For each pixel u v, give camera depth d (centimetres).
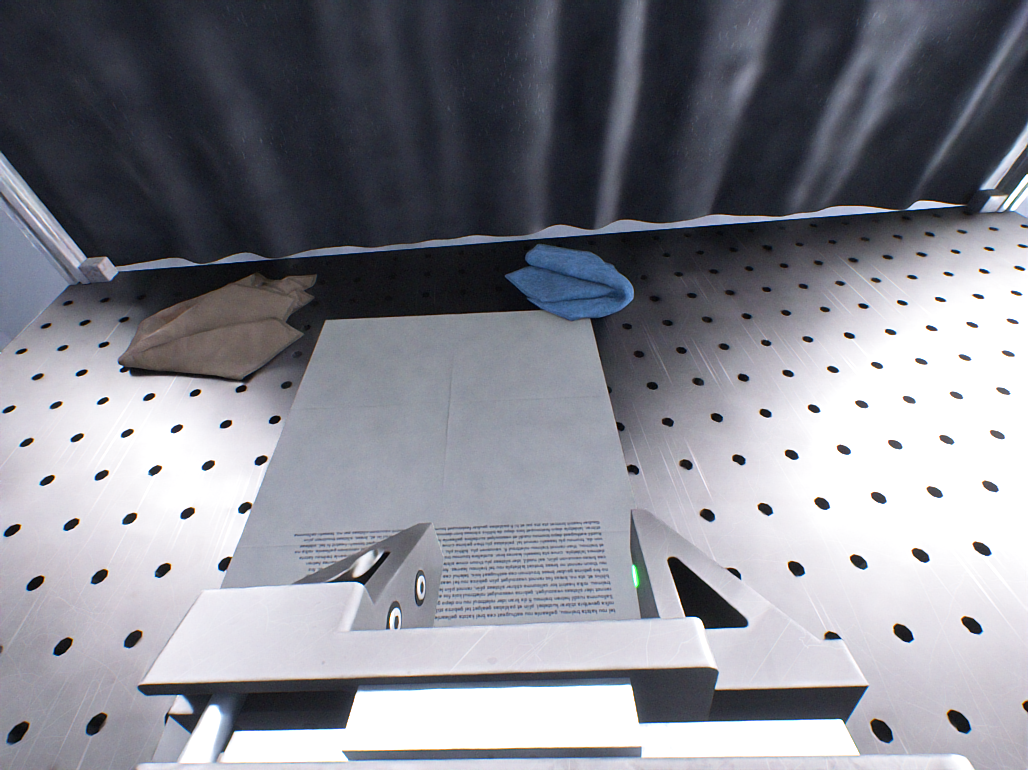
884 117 65.5
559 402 47.9
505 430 45.6
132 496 41.9
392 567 9.8
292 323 58.8
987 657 30.8
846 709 8.3
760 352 52.0
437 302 60.8
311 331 57.5
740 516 38.4
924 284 59.8
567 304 58.5
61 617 34.7
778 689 8.0
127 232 67.2
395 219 68.7
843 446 43.2
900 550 36.0
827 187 71.3
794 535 37.1
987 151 68.5
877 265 63.1
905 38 57.6
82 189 62.0
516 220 70.3
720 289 60.6
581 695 6.2
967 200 73.5
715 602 9.8
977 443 42.6
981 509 38.1
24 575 37.1
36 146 57.5
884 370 49.4
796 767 5.1
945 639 31.7
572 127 63.3
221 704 7.0
